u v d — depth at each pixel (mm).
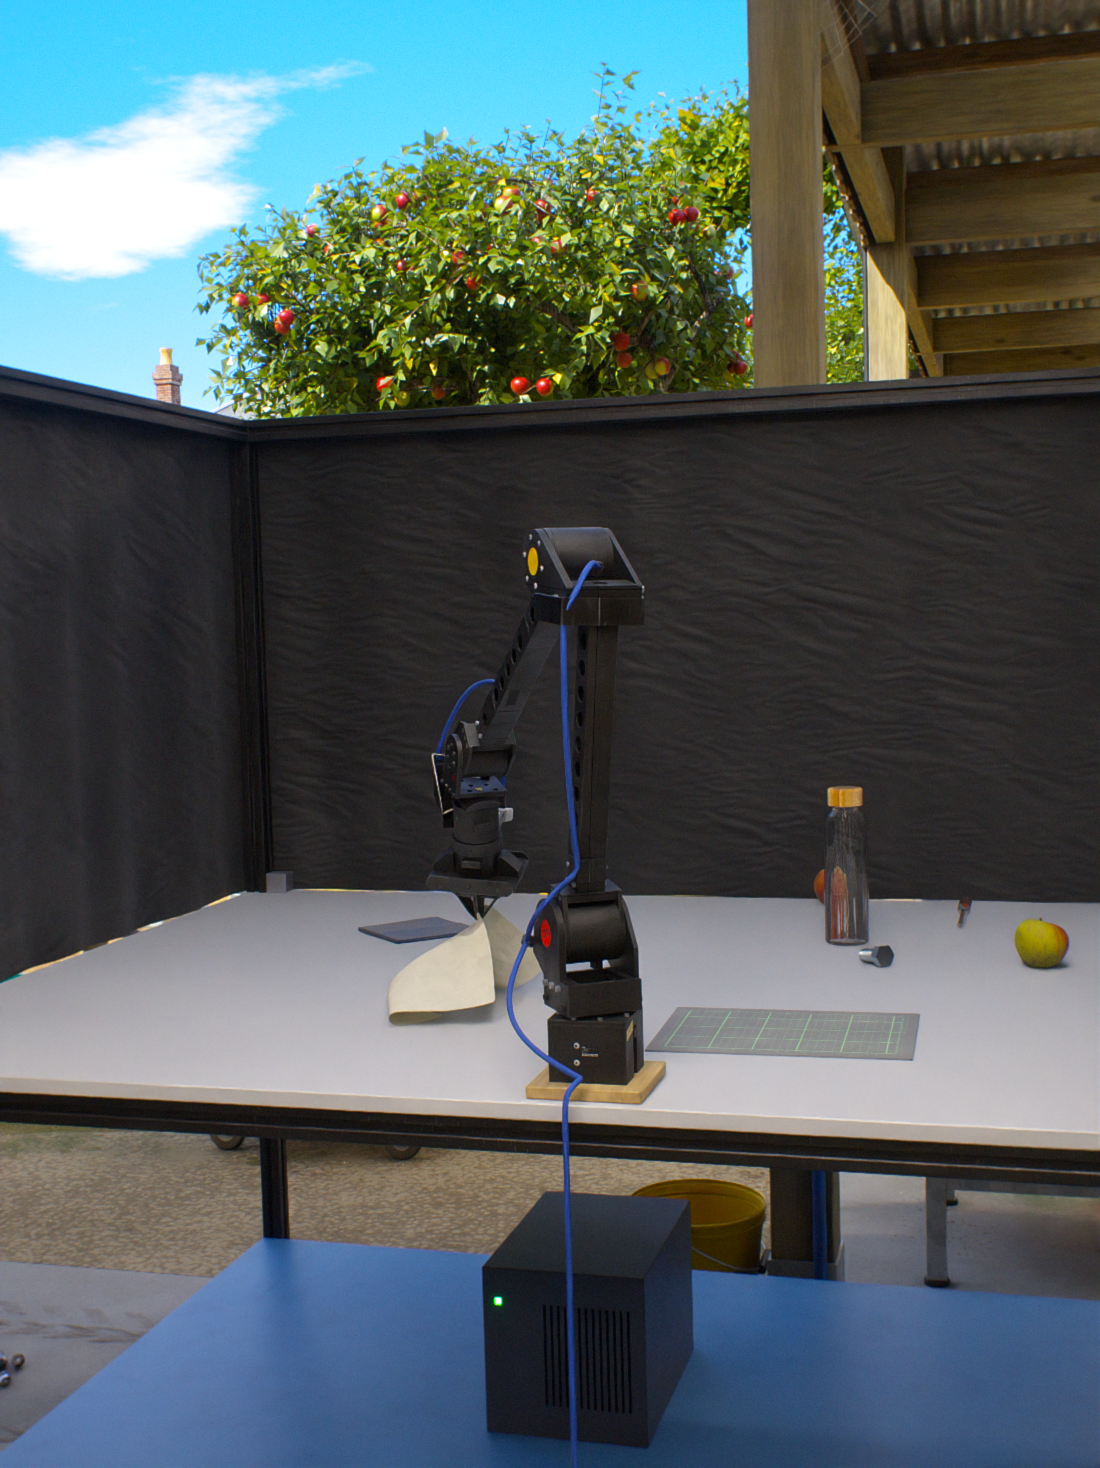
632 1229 2606
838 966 2452
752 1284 3009
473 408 3082
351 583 3221
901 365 5695
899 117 4419
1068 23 5438
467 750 2130
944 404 2912
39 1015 2285
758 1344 2763
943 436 2917
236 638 3239
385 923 2899
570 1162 4450
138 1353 2795
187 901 3057
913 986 2311
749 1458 2394
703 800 3077
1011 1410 2514
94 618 2778
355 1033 2137
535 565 1840
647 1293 2433
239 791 3274
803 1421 2498
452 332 6556
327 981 2448
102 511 2800
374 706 3224
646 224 6621
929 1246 3570
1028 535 2888
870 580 2965
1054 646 2888
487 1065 1968
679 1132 1781
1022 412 2877
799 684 3014
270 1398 2620
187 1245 3936
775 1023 2118
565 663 1766
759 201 3178
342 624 3235
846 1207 4059
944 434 2916
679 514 3050
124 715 2866
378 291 7150
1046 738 2900
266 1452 2450
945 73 5839
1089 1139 1662
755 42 3159
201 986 2438
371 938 2767
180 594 3040
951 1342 2750
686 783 3085
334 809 3268
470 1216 4074
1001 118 4357
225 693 3229
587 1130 1808
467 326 6975
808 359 3176
